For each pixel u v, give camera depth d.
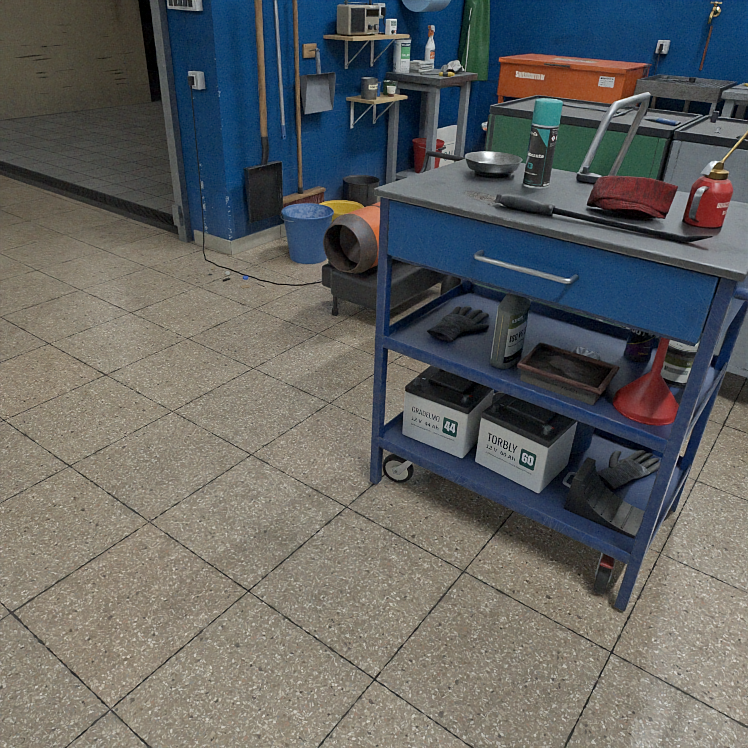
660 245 1.263
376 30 3.814
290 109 3.710
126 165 5.398
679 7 4.275
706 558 1.808
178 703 1.396
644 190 1.382
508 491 1.774
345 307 3.146
